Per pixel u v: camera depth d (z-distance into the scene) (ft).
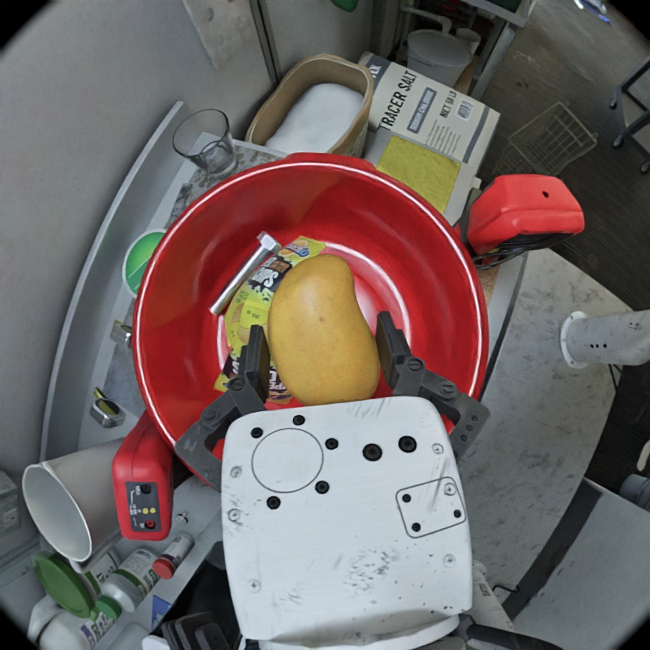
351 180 0.979
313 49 2.088
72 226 1.024
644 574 1.525
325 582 0.245
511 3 1.523
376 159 2.559
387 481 0.332
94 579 1.058
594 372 1.678
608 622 1.501
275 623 0.215
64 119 0.701
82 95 0.709
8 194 0.631
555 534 3.464
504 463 1.682
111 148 1.019
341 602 0.228
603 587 1.977
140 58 0.835
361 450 0.368
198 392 1.216
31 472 0.813
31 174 0.693
